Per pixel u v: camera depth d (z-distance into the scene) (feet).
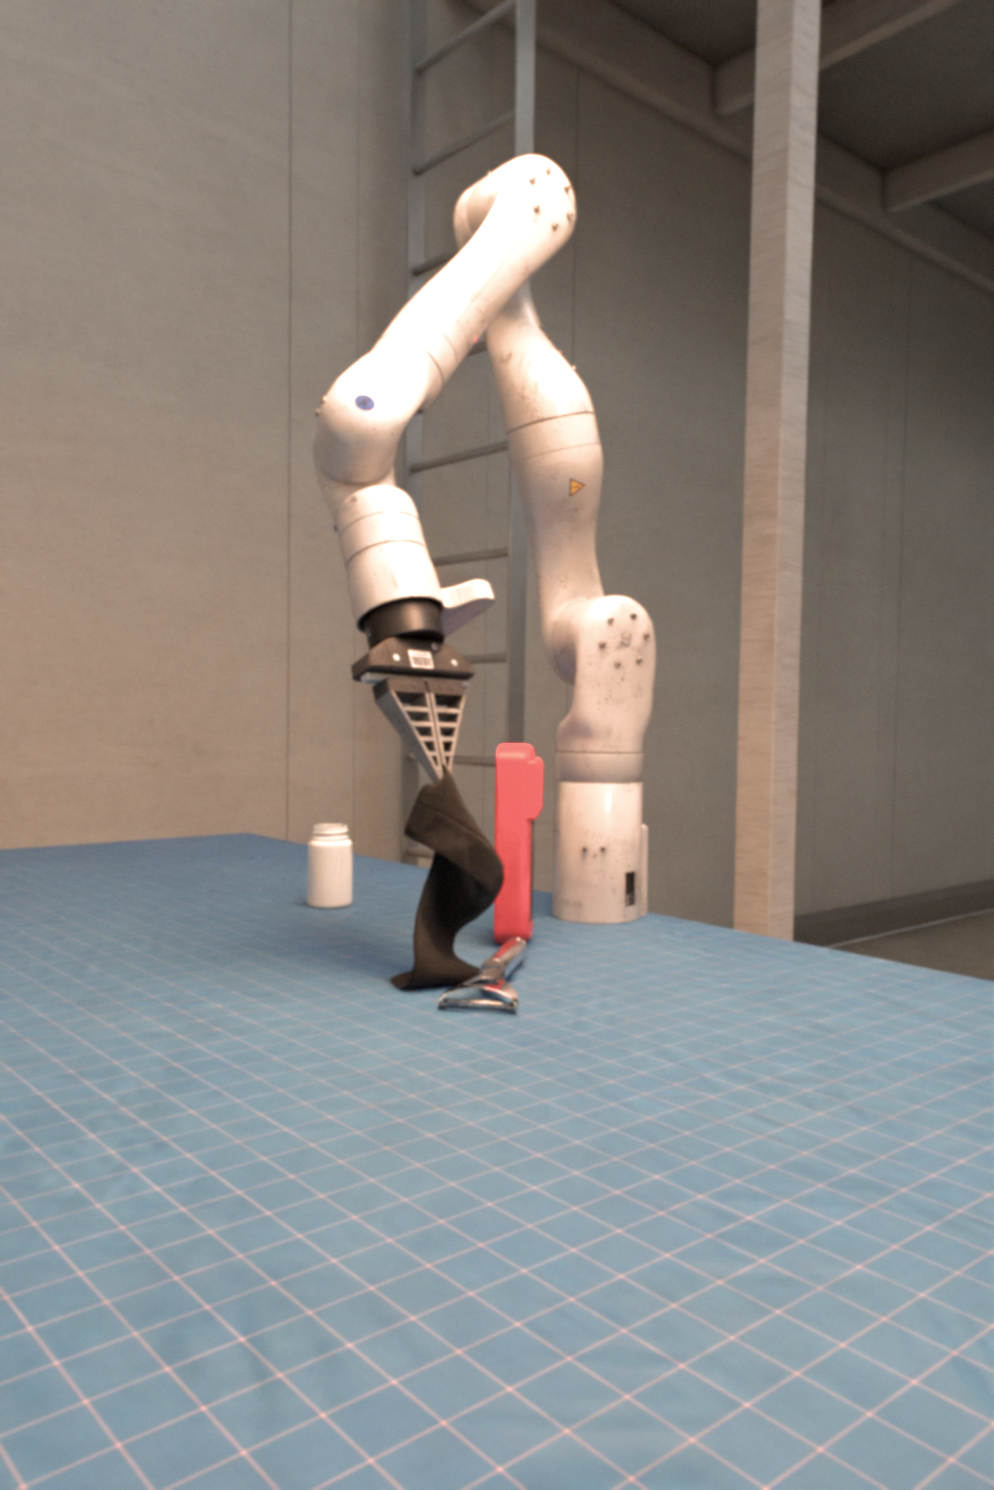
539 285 12.102
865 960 3.201
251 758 10.026
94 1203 1.581
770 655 8.328
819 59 12.397
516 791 3.235
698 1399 1.154
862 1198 1.633
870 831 17.012
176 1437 1.085
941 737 18.342
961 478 18.425
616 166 12.810
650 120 13.153
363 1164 1.723
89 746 9.060
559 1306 1.325
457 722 2.975
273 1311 1.307
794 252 8.248
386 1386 1.167
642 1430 1.103
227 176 9.670
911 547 17.473
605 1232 1.512
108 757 9.167
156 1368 1.195
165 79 9.282
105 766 9.153
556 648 3.767
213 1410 1.125
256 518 9.968
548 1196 1.620
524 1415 1.123
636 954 3.228
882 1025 2.537
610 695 3.649
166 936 3.386
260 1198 1.601
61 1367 1.196
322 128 10.268
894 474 17.053
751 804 8.475
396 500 3.012
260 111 9.854
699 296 13.868
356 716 10.752
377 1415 1.120
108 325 9.038
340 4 10.347
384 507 2.989
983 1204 1.623
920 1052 2.341
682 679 13.949
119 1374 1.184
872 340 16.491
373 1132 1.852
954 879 18.819
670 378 13.573
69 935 3.384
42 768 8.823
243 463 9.865
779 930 8.470
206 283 9.577
